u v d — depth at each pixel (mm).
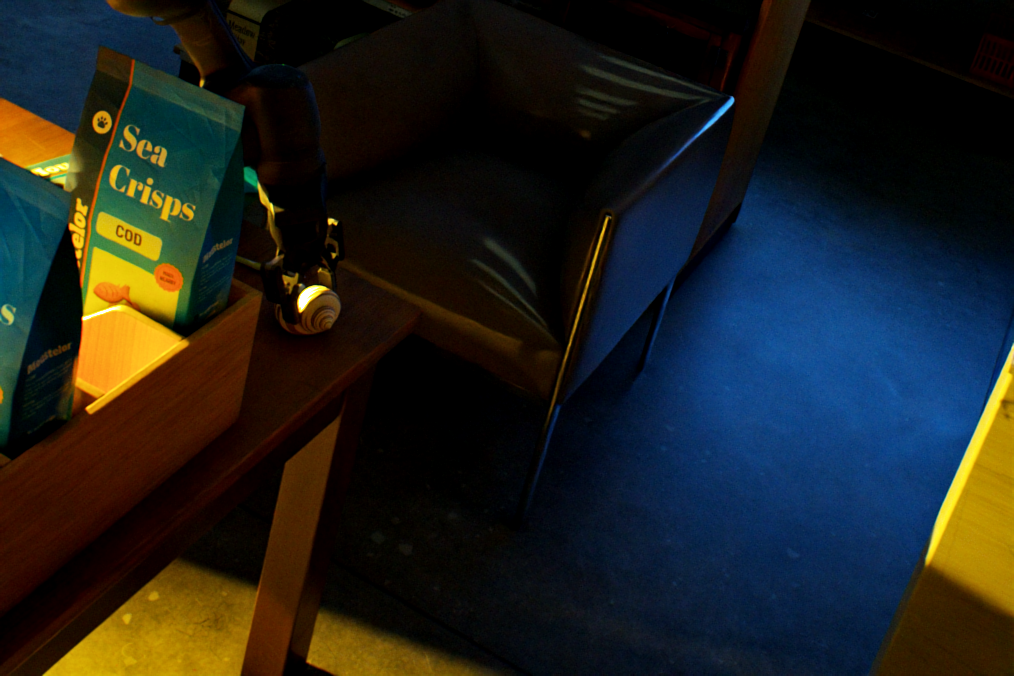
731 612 2501
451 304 2504
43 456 1268
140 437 1428
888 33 5175
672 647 2391
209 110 1442
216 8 1762
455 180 2730
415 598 2356
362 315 1892
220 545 2362
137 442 1426
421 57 2805
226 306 1565
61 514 1337
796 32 3602
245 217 3333
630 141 2680
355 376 1797
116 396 1354
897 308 3676
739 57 3249
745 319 3443
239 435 1614
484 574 2444
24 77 3713
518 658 2289
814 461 2974
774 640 2463
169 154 1455
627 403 3007
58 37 3979
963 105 5238
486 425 2825
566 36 3002
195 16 1739
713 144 2800
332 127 2603
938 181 4519
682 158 2597
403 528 2501
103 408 1336
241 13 3754
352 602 2315
